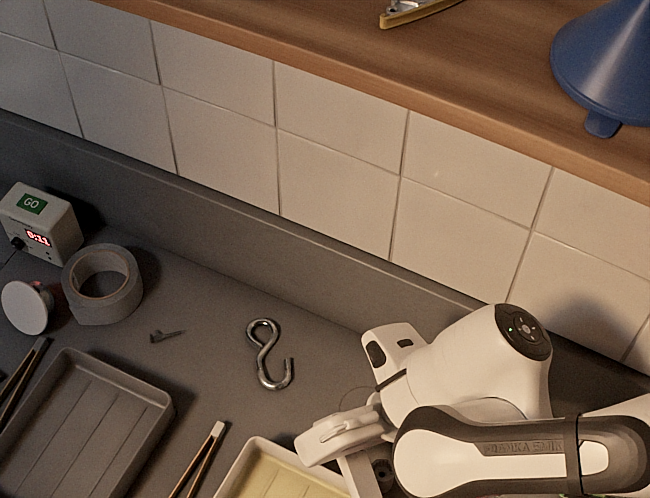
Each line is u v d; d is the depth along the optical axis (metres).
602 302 0.913
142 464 1.091
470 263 0.966
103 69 0.962
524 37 0.585
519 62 0.574
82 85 1.006
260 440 1.073
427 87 0.562
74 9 0.890
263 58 0.835
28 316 1.150
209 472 1.102
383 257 1.034
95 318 1.168
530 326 0.799
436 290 1.024
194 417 1.131
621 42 0.527
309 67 0.586
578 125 0.552
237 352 1.170
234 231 1.107
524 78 0.568
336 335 1.183
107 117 1.042
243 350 1.171
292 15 0.589
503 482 0.708
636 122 0.550
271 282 1.175
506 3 0.599
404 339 0.912
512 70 0.571
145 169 1.090
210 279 1.216
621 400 1.021
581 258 0.871
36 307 1.134
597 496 1.086
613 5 0.530
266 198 1.041
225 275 1.219
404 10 0.585
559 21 0.593
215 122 0.958
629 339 0.944
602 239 0.833
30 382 1.148
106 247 1.182
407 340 0.913
